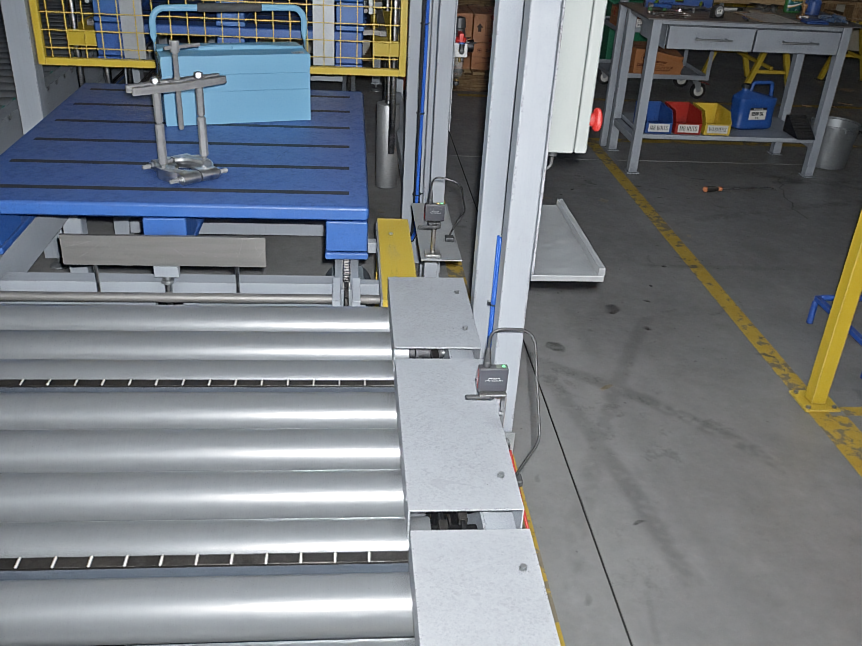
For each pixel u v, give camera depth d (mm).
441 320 1792
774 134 4923
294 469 1501
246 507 1384
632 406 2747
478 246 1837
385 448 1512
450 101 2792
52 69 3881
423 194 3200
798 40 4602
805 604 2031
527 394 2778
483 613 1097
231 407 1593
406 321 1780
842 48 4641
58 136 2493
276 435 1510
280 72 2683
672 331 3213
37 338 1768
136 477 1390
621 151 5253
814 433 2665
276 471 1427
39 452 1456
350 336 1836
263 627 1180
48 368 1669
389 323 1878
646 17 4454
